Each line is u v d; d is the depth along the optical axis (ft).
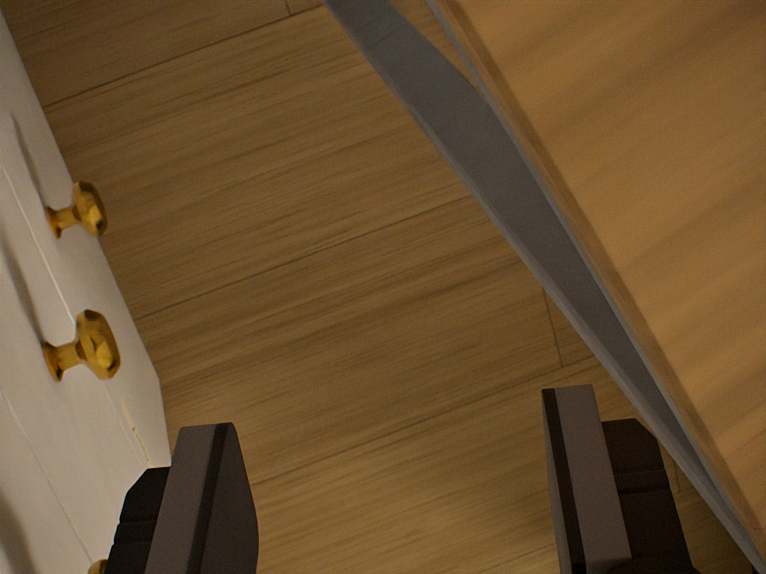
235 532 0.539
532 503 3.969
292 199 3.330
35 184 2.374
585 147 0.658
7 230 1.958
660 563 0.433
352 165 3.327
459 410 3.747
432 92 1.832
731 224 0.701
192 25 3.064
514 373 3.735
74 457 1.850
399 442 3.748
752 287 0.723
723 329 0.732
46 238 2.289
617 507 0.468
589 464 0.493
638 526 0.476
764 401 0.763
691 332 0.727
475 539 3.980
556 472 0.491
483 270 3.557
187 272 3.351
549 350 3.728
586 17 0.626
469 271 3.548
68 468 1.782
